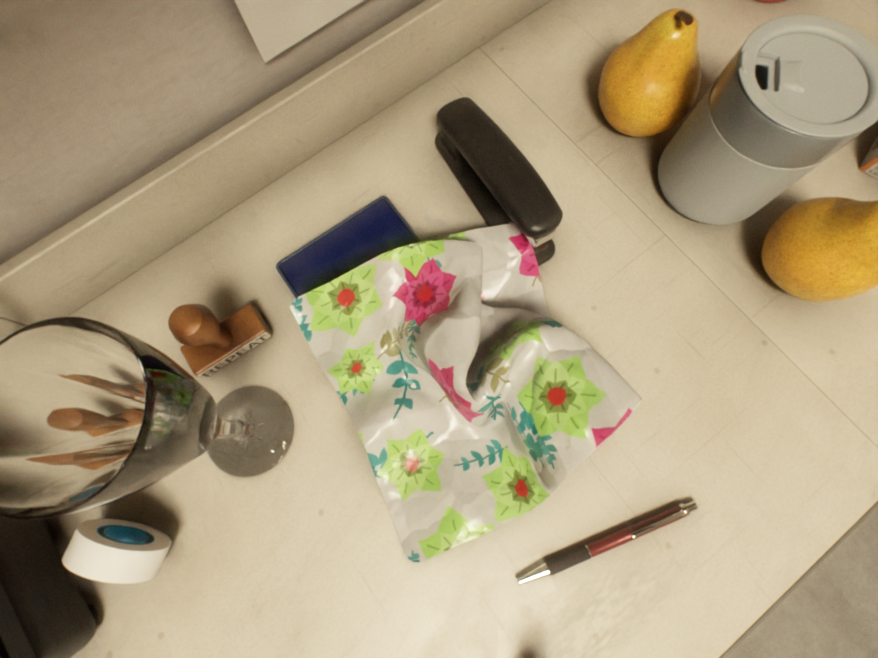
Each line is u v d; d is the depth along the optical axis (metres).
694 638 0.308
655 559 0.321
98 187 0.320
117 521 0.322
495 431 0.337
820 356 0.355
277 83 0.346
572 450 0.269
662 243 0.382
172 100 0.304
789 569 0.318
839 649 1.079
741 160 0.304
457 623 0.313
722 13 0.441
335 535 0.329
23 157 0.274
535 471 0.301
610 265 0.377
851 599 1.105
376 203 0.381
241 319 0.351
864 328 0.360
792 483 0.332
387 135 0.413
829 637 1.086
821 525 0.325
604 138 0.408
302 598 0.319
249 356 0.364
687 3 0.445
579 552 0.316
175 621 0.317
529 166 0.337
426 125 0.415
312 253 0.371
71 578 0.314
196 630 0.315
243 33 0.299
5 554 0.285
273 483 0.339
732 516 0.327
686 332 0.362
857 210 0.300
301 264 0.368
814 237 0.316
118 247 0.351
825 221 0.315
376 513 0.332
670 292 0.371
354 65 0.356
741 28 0.436
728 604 0.313
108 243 0.342
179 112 0.314
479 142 0.348
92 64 0.259
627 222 0.387
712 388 0.350
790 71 0.282
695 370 0.354
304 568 0.324
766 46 0.288
